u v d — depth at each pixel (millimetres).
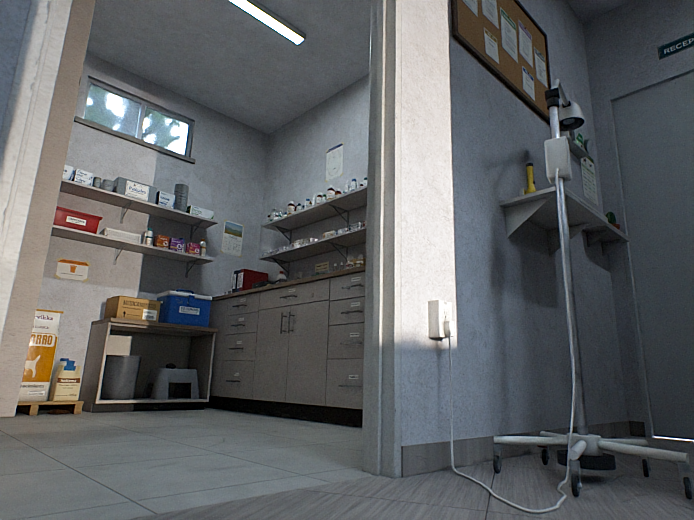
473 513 946
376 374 1354
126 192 3562
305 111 4457
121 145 3806
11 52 782
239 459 1478
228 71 3910
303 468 1360
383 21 1649
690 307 2545
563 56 2870
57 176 1842
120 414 2977
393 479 1246
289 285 3186
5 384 1626
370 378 1384
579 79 3030
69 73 1935
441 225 1616
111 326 3275
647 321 2675
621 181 2922
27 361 2837
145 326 3329
